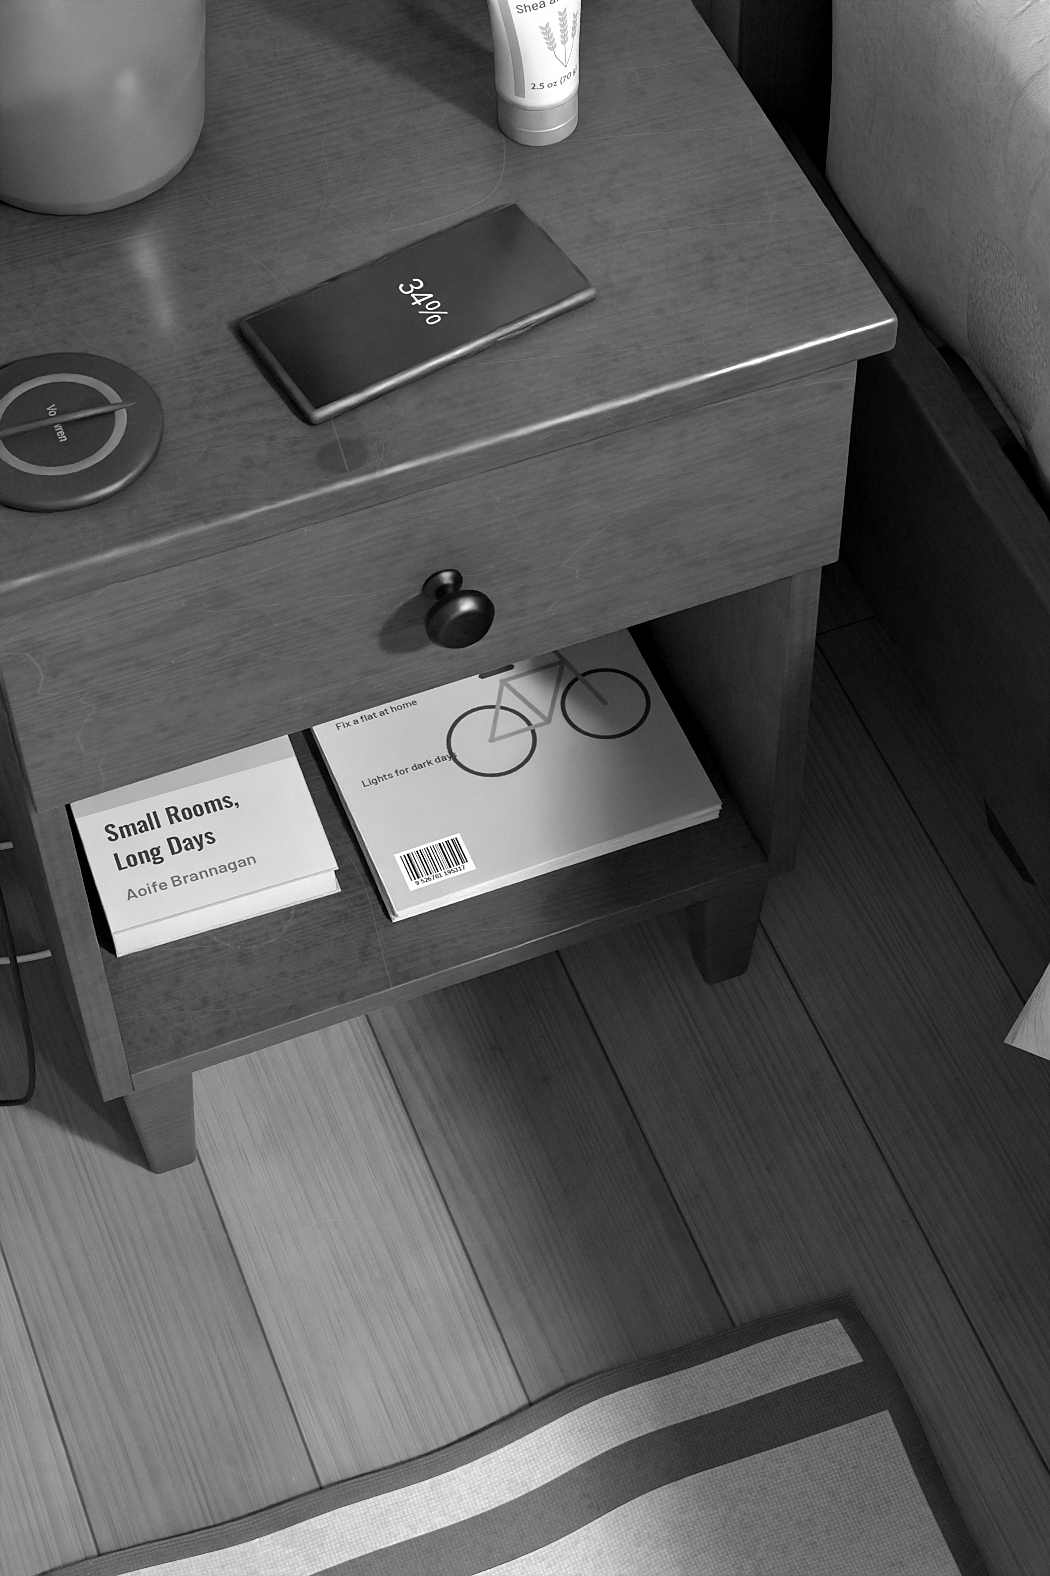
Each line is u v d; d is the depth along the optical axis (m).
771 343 1.391
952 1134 1.829
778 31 1.731
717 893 1.788
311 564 1.398
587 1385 1.730
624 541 1.470
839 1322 1.750
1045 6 1.505
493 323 1.391
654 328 1.399
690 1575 1.665
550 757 1.819
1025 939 1.911
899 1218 1.797
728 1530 1.679
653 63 1.508
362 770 1.817
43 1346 1.760
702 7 1.785
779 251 1.427
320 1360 1.751
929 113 1.599
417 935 1.758
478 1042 1.876
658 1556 1.671
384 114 1.490
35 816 1.497
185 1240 1.799
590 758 1.818
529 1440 1.711
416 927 1.761
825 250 1.427
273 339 1.388
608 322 1.402
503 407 1.372
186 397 1.380
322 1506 1.690
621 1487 1.693
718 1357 1.738
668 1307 1.766
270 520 1.346
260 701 1.460
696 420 1.420
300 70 1.511
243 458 1.357
